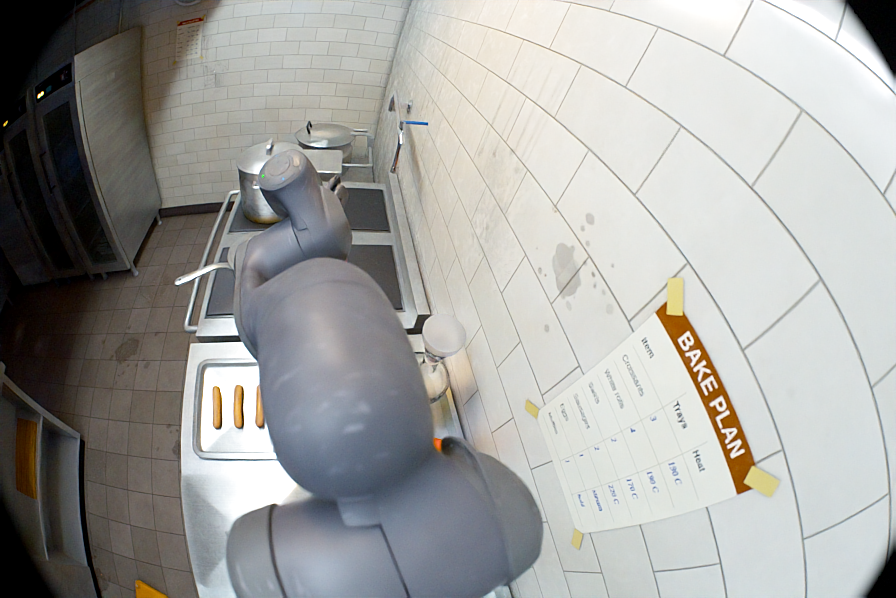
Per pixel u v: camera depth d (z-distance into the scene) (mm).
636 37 237
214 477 472
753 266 183
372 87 1752
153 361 1258
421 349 925
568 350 418
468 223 694
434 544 137
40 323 766
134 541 639
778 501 132
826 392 112
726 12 119
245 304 241
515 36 459
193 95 1233
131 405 1050
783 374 155
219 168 1781
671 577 214
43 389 623
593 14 282
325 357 139
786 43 79
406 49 1298
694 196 232
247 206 943
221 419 603
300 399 125
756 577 118
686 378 250
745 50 125
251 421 634
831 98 64
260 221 991
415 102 1096
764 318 175
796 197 132
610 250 343
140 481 861
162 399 1178
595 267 368
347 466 124
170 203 1771
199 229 1904
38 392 576
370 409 130
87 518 491
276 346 151
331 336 150
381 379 141
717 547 176
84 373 927
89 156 650
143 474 894
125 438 932
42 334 756
